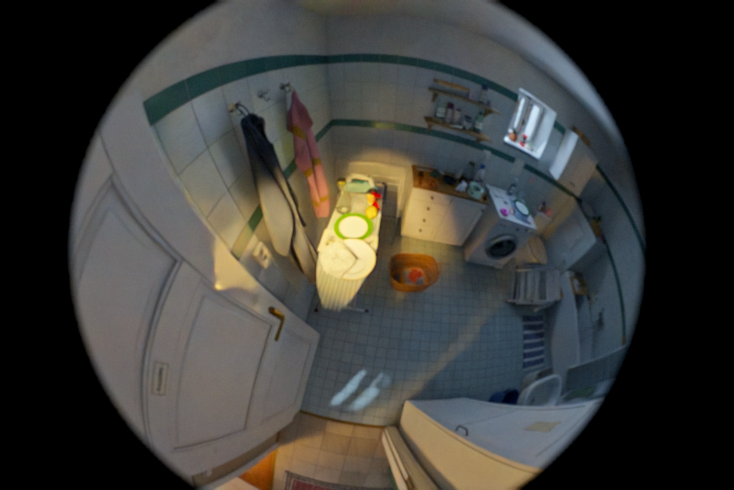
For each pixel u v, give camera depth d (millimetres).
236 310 529
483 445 246
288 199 826
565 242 1379
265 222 912
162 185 200
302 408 1260
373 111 1377
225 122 445
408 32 622
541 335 1422
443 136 1425
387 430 1071
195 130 333
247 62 357
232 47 237
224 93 363
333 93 1259
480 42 464
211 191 503
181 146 307
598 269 879
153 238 210
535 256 1602
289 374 1015
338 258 1058
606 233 710
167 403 148
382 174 1983
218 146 464
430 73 929
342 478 752
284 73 611
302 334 1190
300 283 1536
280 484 577
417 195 1688
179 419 158
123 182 99
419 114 1305
